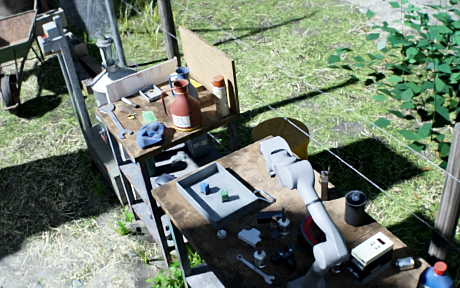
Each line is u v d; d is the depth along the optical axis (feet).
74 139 13.481
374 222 6.352
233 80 8.188
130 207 10.691
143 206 10.509
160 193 7.262
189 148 9.914
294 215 6.630
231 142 8.978
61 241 10.608
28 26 16.589
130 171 9.763
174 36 11.550
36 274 9.944
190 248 9.826
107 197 11.543
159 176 9.394
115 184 10.761
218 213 6.810
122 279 9.651
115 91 9.246
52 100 15.258
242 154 7.726
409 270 5.694
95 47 17.090
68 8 19.813
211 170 7.433
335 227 4.227
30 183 12.254
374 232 6.224
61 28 10.683
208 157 9.819
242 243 6.366
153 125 8.190
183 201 7.081
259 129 10.665
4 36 16.495
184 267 8.212
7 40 16.522
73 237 10.666
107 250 10.280
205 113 8.694
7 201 11.818
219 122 8.478
